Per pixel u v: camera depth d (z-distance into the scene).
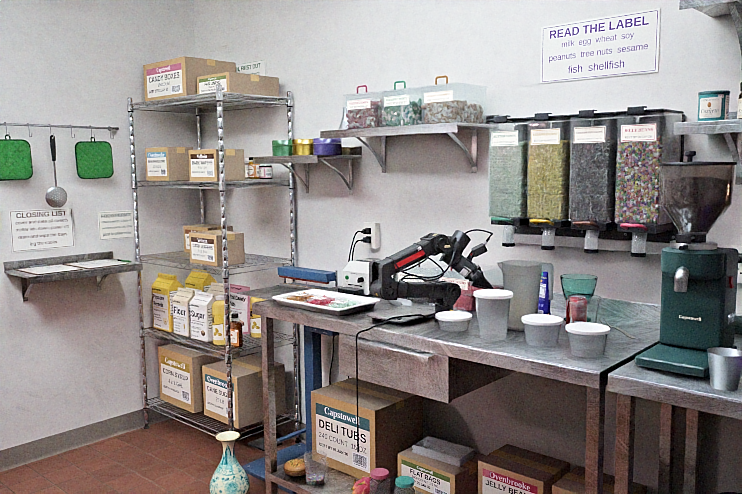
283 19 3.384
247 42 3.586
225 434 2.962
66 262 3.435
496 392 2.747
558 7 2.421
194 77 3.366
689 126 1.902
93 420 3.606
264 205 3.618
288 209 3.492
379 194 3.068
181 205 3.907
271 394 2.735
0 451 3.269
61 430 3.484
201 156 3.257
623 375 1.714
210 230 3.649
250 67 3.582
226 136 3.783
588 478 1.826
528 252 2.591
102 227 3.564
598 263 2.410
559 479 2.385
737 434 2.158
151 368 3.838
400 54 2.914
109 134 3.561
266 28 3.475
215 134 3.849
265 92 3.319
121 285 3.669
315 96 3.283
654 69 2.218
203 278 3.794
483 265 2.732
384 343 2.241
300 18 3.302
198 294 3.491
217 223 3.916
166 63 3.434
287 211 3.499
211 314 3.429
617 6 2.283
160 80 3.487
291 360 3.588
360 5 3.039
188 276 3.885
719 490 2.210
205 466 3.299
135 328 3.748
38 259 3.333
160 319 3.687
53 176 3.365
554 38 2.438
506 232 2.647
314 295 2.791
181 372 3.611
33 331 3.346
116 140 3.592
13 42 3.188
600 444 1.806
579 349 1.959
